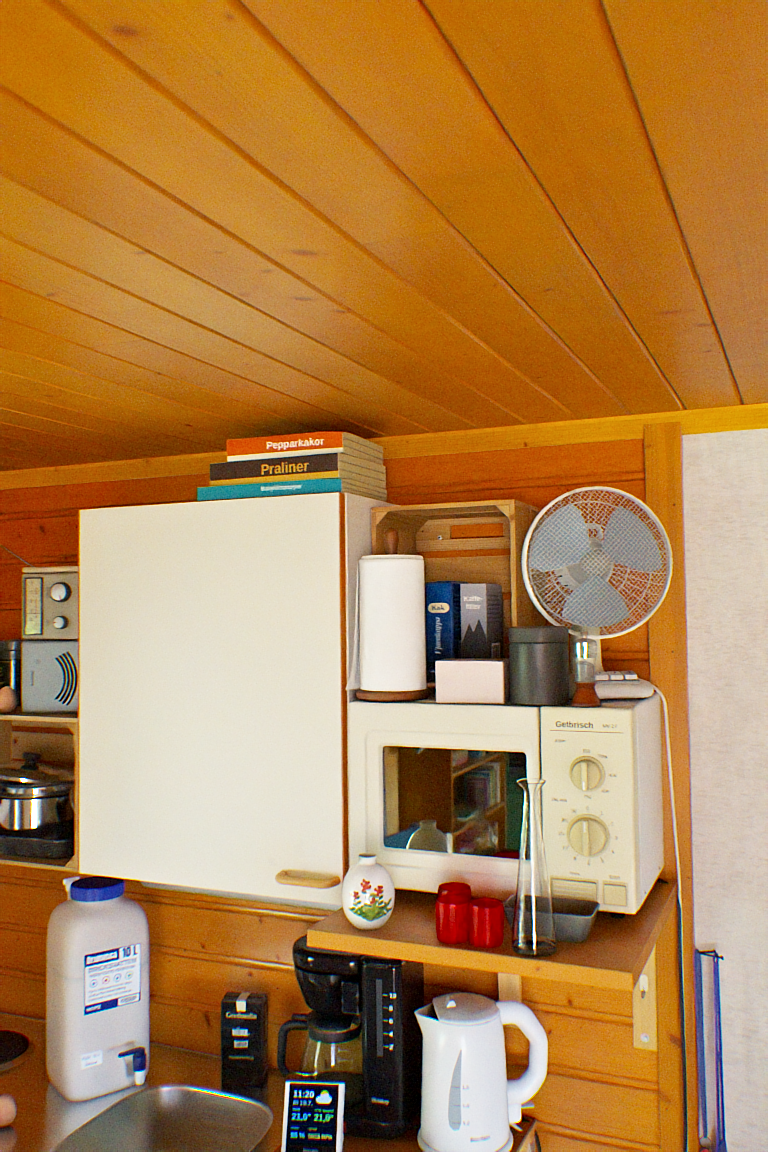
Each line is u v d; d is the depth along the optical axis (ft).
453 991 6.265
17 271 3.270
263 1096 6.326
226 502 5.830
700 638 5.738
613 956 4.427
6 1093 6.407
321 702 5.533
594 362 4.572
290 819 5.587
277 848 5.614
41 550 7.741
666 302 3.689
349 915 4.823
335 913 5.108
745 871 5.595
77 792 6.244
